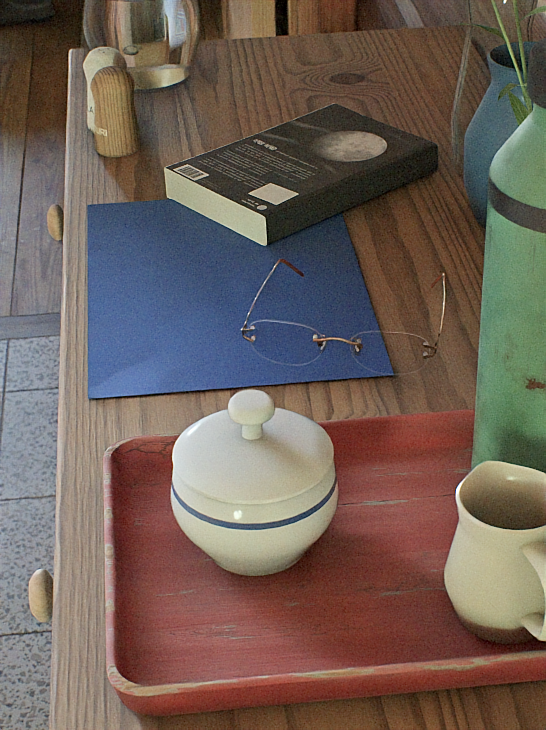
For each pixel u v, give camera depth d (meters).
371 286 1.125
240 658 0.782
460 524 0.771
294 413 0.850
